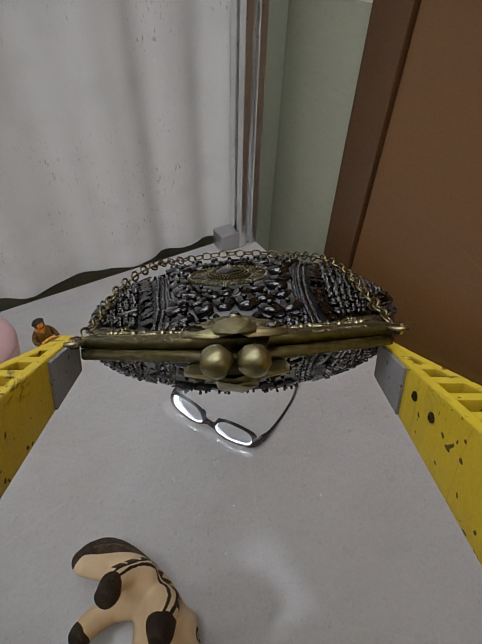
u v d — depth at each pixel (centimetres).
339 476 50.0
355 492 48.6
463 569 43.2
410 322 71.6
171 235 80.9
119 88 58.8
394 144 61.7
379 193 67.4
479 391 10.4
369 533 45.4
